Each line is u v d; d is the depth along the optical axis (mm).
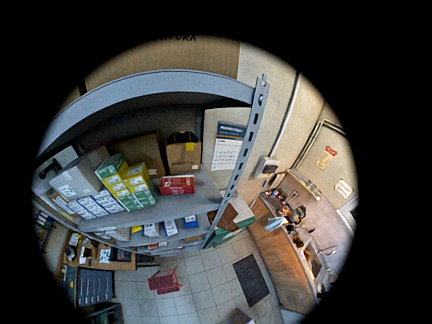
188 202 355
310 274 384
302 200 860
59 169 226
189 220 629
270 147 626
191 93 150
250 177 907
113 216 296
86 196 201
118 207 294
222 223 671
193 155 417
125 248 593
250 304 780
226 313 741
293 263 649
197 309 821
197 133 445
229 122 429
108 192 233
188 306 855
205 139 496
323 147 402
